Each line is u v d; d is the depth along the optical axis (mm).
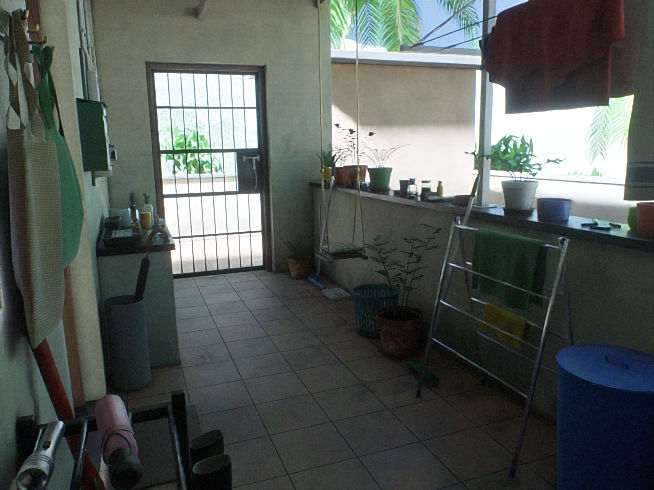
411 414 2425
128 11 4337
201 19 4556
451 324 3028
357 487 1909
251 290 4604
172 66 4632
